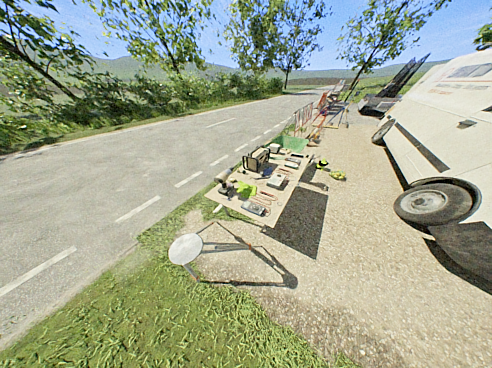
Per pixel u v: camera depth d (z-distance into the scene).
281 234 1.304
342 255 1.142
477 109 1.266
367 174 2.128
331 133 3.813
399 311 0.860
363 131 3.940
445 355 0.723
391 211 1.520
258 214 0.697
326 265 1.081
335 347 0.748
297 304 0.893
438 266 1.069
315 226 1.373
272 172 1.066
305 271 1.048
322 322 0.826
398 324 0.816
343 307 0.880
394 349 0.741
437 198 1.191
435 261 1.099
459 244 0.898
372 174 2.127
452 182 1.188
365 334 0.785
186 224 1.405
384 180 1.995
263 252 1.168
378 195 1.736
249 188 0.881
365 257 1.128
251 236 1.290
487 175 0.931
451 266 1.068
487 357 0.717
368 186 1.885
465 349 0.739
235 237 1.283
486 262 0.784
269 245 1.217
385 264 1.084
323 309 0.873
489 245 0.784
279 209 0.757
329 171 2.208
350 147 2.998
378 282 0.987
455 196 1.045
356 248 1.189
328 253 1.156
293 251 1.172
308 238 1.268
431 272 1.036
